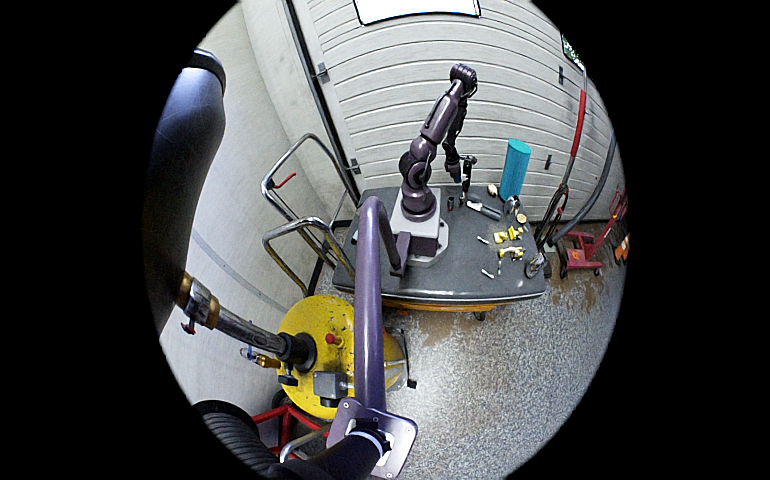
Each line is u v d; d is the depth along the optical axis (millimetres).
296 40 406
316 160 1105
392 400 679
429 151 388
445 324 892
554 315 582
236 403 287
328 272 1356
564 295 602
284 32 389
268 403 514
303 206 1195
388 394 708
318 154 1065
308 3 260
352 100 726
